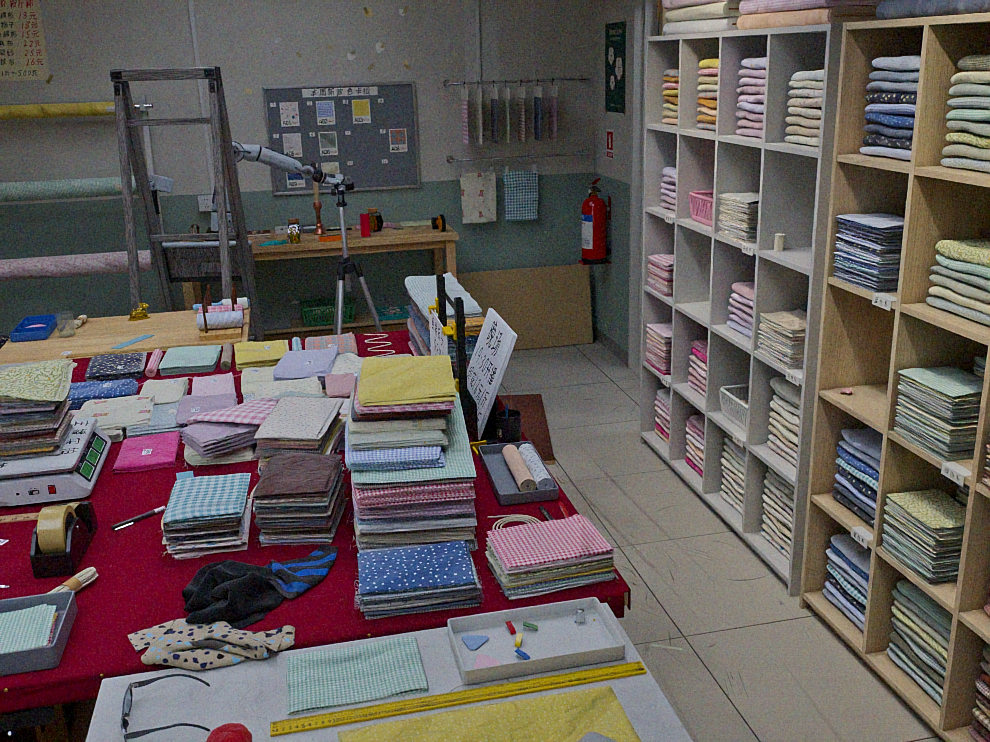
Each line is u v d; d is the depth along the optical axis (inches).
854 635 114.28
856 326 113.60
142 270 207.31
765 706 106.08
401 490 76.96
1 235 208.25
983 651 94.23
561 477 165.12
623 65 207.02
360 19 211.59
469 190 225.23
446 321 107.54
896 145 99.57
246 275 186.62
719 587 129.82
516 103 224.51
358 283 228.65
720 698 107.62
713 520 148.35
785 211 125.60
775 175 123.80
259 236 211.22
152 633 69.03
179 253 186.62
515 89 223.51
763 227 125.57
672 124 157.77
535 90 221.17
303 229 215.44
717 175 136.63
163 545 81.86
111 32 201.52
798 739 100.89
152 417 107.97
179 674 62.68
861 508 112.42
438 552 74.31
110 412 108.38
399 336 141.44
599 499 156.44
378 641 67.64
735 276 141.90
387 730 58.60
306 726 58.92
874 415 106.61
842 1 108.95
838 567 118.88
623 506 153.79
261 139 214.32
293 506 79.89
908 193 95.08
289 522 80.46
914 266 97.13
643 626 121.58
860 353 114.81
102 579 76.71
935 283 95.85
